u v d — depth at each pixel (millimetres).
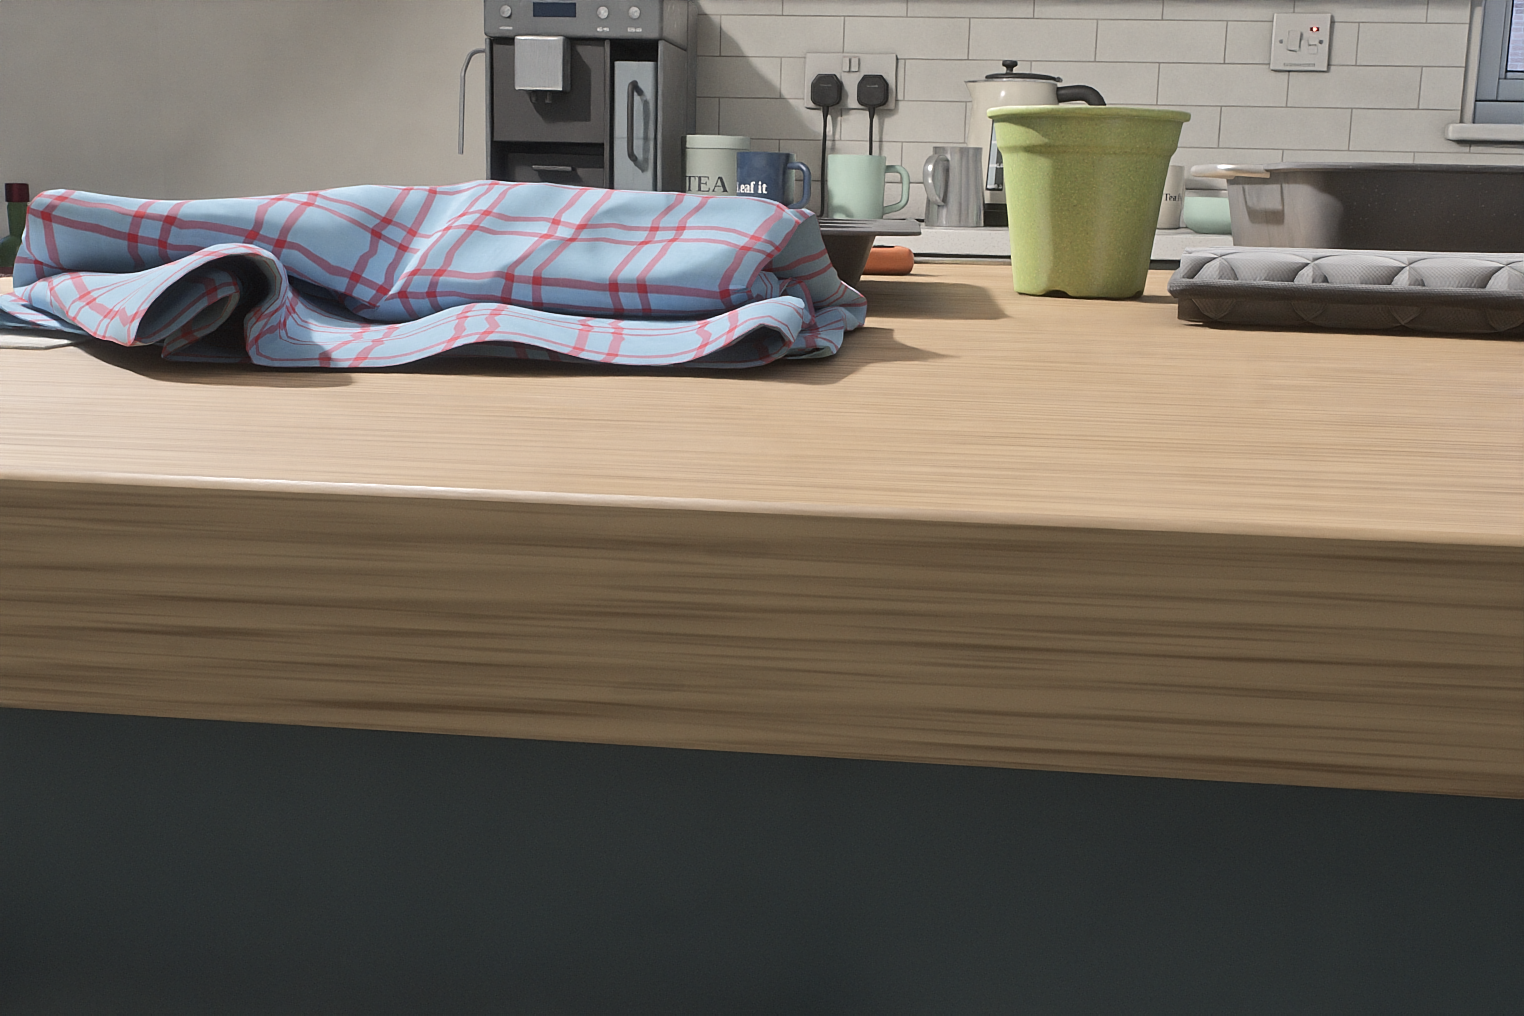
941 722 261
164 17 2870
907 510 257
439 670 269
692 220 501
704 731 265
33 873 318
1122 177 769
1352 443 336
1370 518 257
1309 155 2686
